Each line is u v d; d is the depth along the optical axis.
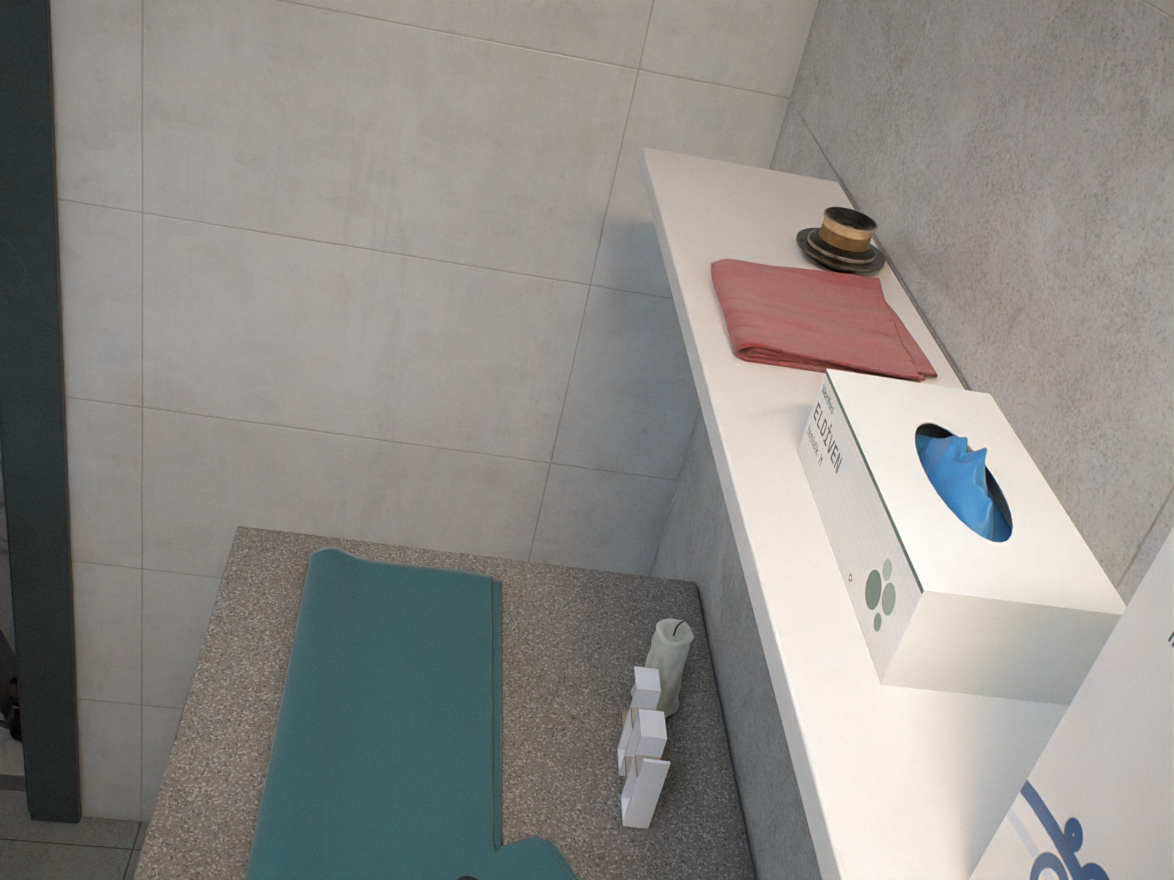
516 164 1.552
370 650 1.398
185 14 1.426
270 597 1.451
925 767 0.584
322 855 1.157
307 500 1.823
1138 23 0.776
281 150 1.523
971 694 0.636
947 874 0.531
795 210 1.192
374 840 1.185
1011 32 0.949
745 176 1.245
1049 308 0.837
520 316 1.673
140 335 1.654
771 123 1.543
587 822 1.269
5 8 1.393
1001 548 0.639
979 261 0.950
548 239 1.612
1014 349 0.877
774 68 1.504
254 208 1.563
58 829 2.147
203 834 1.162
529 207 1.586
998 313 0.908
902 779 0.574
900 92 1.161
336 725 1.291
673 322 1.693
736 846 1.283
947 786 0.576
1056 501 0.692
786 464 0.790
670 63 1.493
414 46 1.462
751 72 1.505
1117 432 0.738
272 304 1.640
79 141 1.501
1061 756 0.472
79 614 1.918
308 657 1.347
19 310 1.603
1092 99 0.818
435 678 1.382
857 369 0.916
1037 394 0.837
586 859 1.230
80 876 2.080
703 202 1.157
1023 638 0.615
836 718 0.599
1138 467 0.713
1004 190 0.925
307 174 1.542
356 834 1.186
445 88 1.493
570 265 1.635
